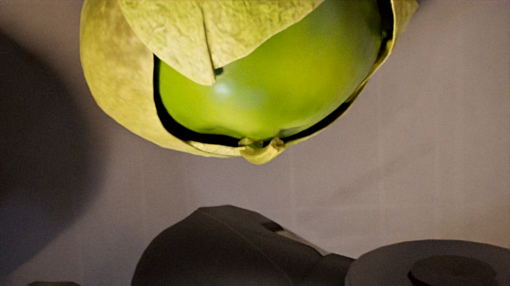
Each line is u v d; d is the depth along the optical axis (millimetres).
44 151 298
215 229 110
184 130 277
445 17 290
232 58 235
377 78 294
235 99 242
